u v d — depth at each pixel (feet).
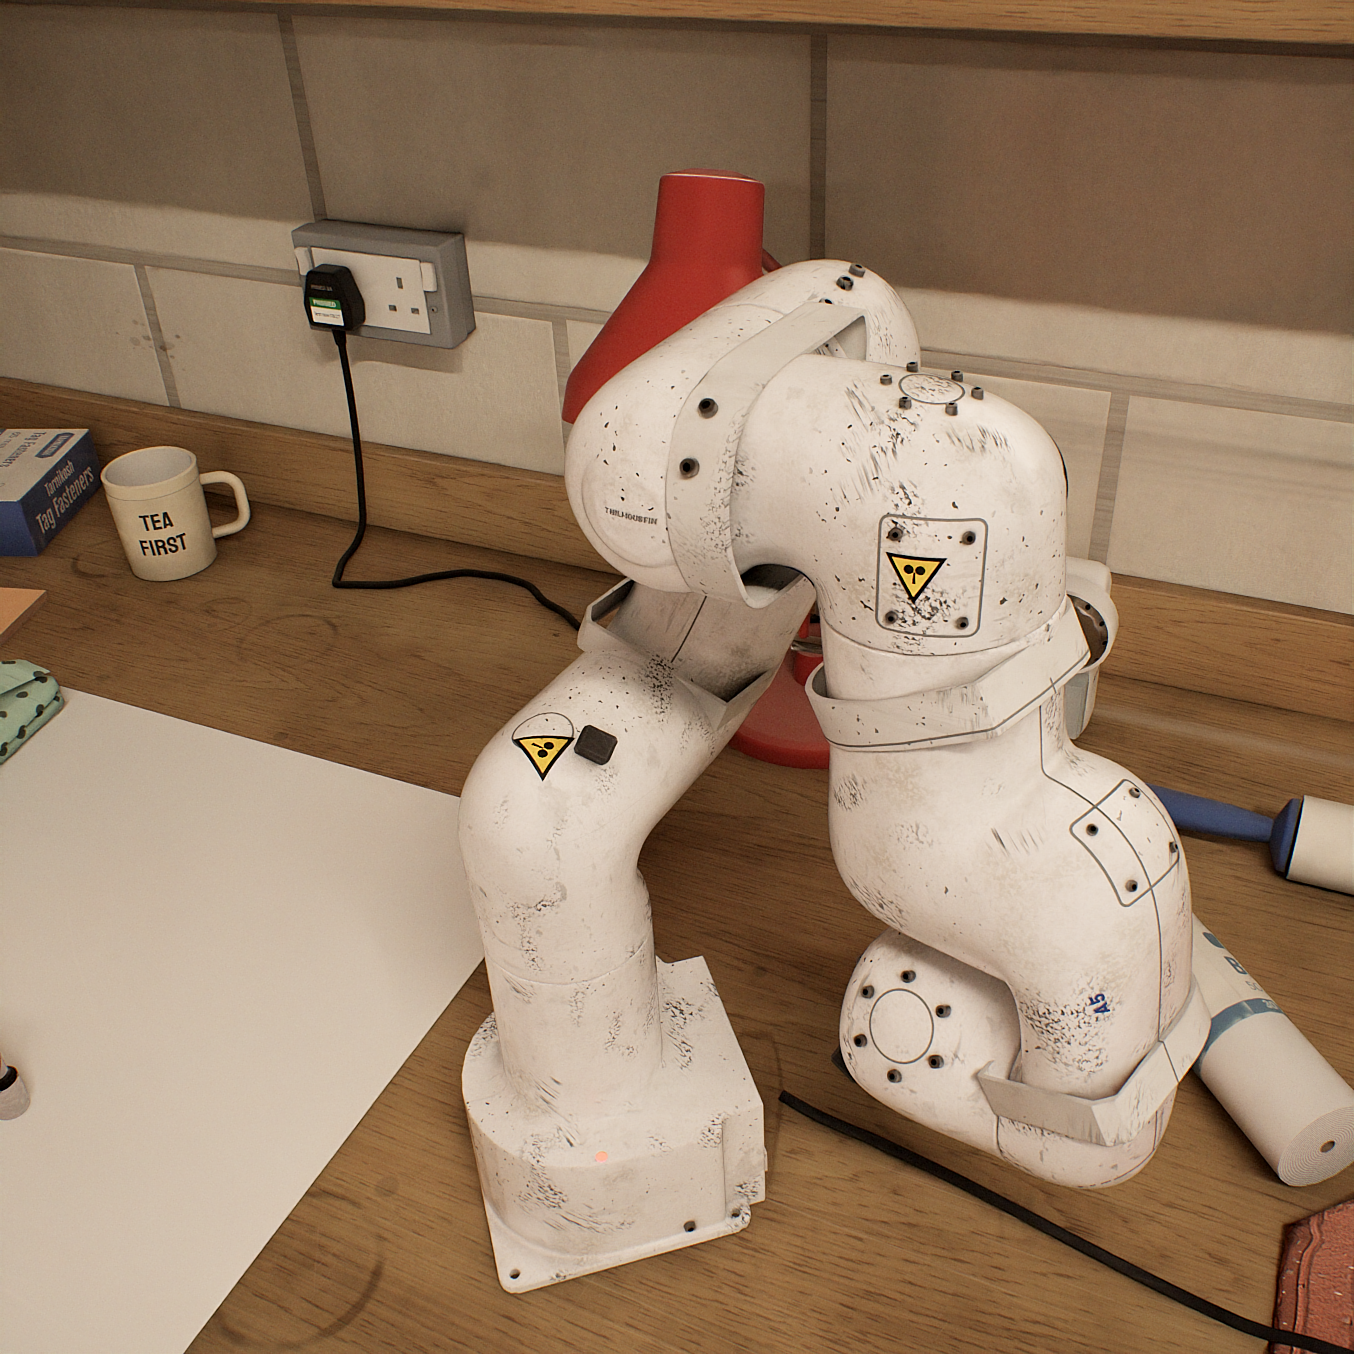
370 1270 2.364
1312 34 2.075
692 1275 2.328
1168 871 1.496
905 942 1.786
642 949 2.152
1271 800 3.209
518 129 3.607
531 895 1.982
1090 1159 1.635
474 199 3.770
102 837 3.294
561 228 3.705
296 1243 2.412
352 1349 2.252
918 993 1.737
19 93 4.246
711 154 3.424
